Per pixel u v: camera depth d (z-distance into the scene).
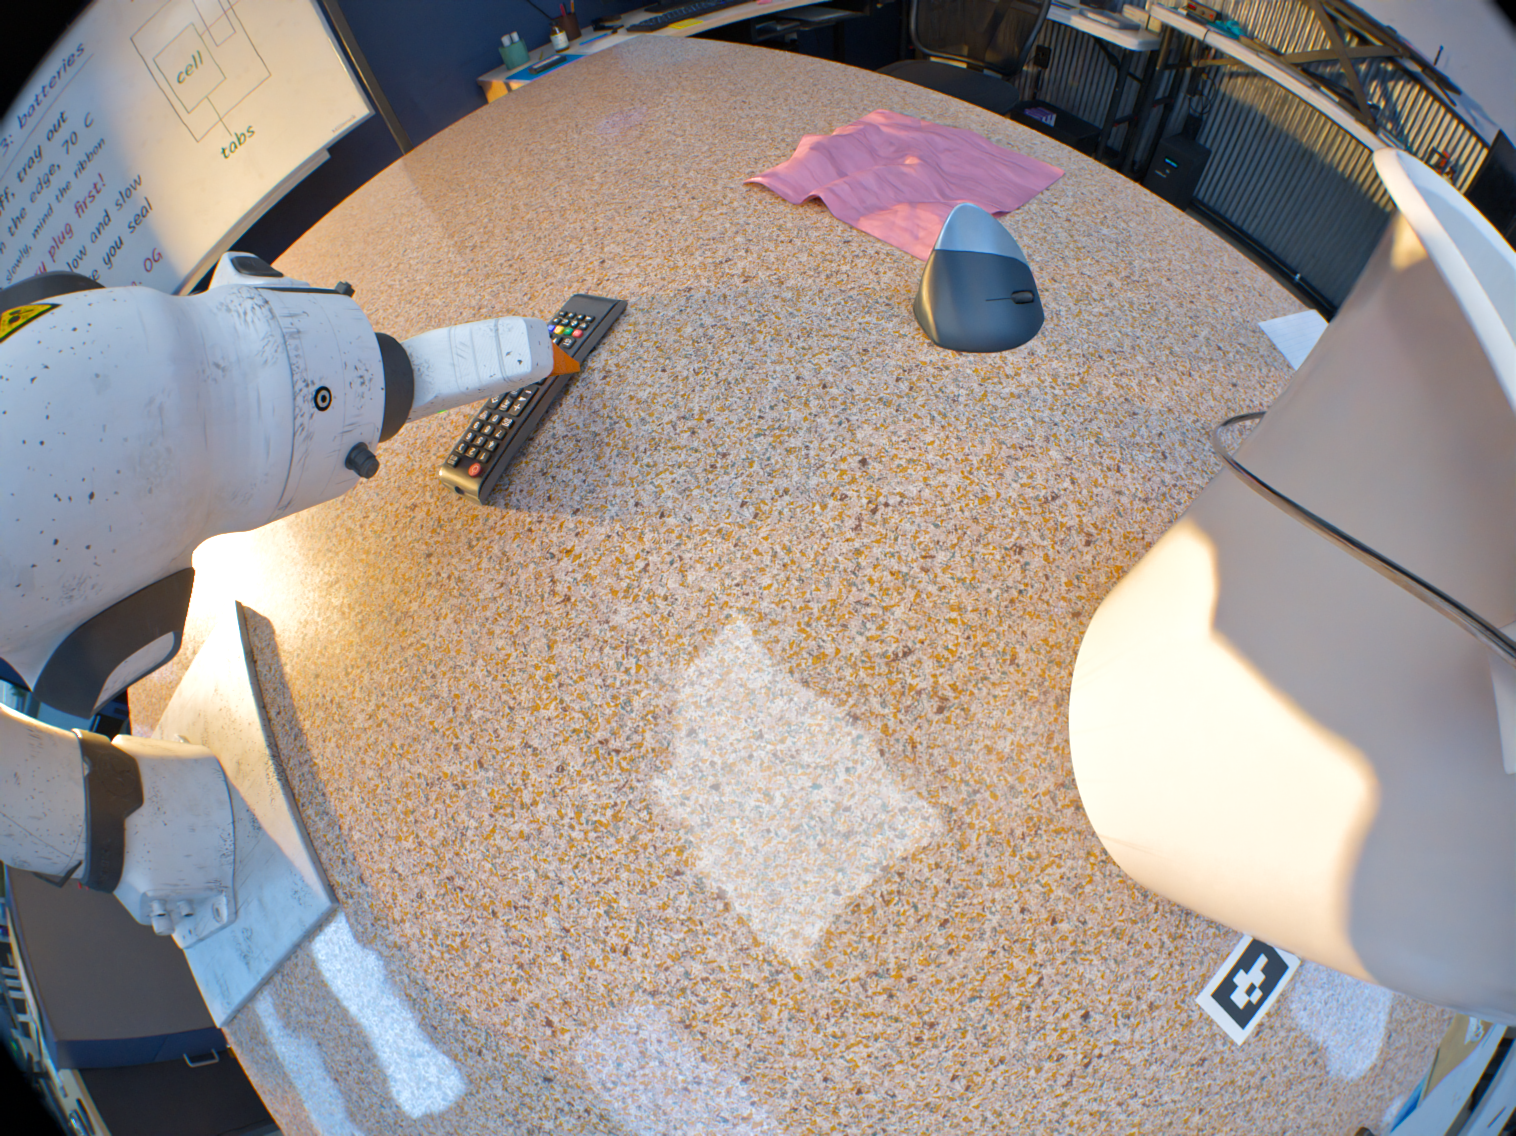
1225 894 0.128
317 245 0.574
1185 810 0.144
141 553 0.073
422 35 0.848
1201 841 0.136
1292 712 0.092
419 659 0.302
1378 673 0.064
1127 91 1.499
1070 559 0.292
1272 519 0.107
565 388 0.367
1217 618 0.130
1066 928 0.222
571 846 0.258
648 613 0.300
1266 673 0.103
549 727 0.281
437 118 1.126
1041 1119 0.180
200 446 0.084
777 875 0.247
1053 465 0.314
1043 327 0.355
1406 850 0.051
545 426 0.356
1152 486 0.304
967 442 0.324
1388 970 0.053
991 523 0.303
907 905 0.236
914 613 0.289
